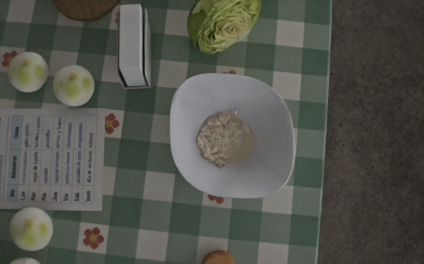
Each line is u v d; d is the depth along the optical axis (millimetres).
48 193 1214
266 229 1196
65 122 1249
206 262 1166
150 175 1223
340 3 2124
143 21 1224
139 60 1151
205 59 1282
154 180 1221
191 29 1207
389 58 2074
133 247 1189
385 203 1953
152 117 1252
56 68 1280
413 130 2011
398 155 1991
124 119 1252
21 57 1215
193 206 1208
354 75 2059
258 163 1210
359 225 1936
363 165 1984
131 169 1227
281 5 1311
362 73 2061
